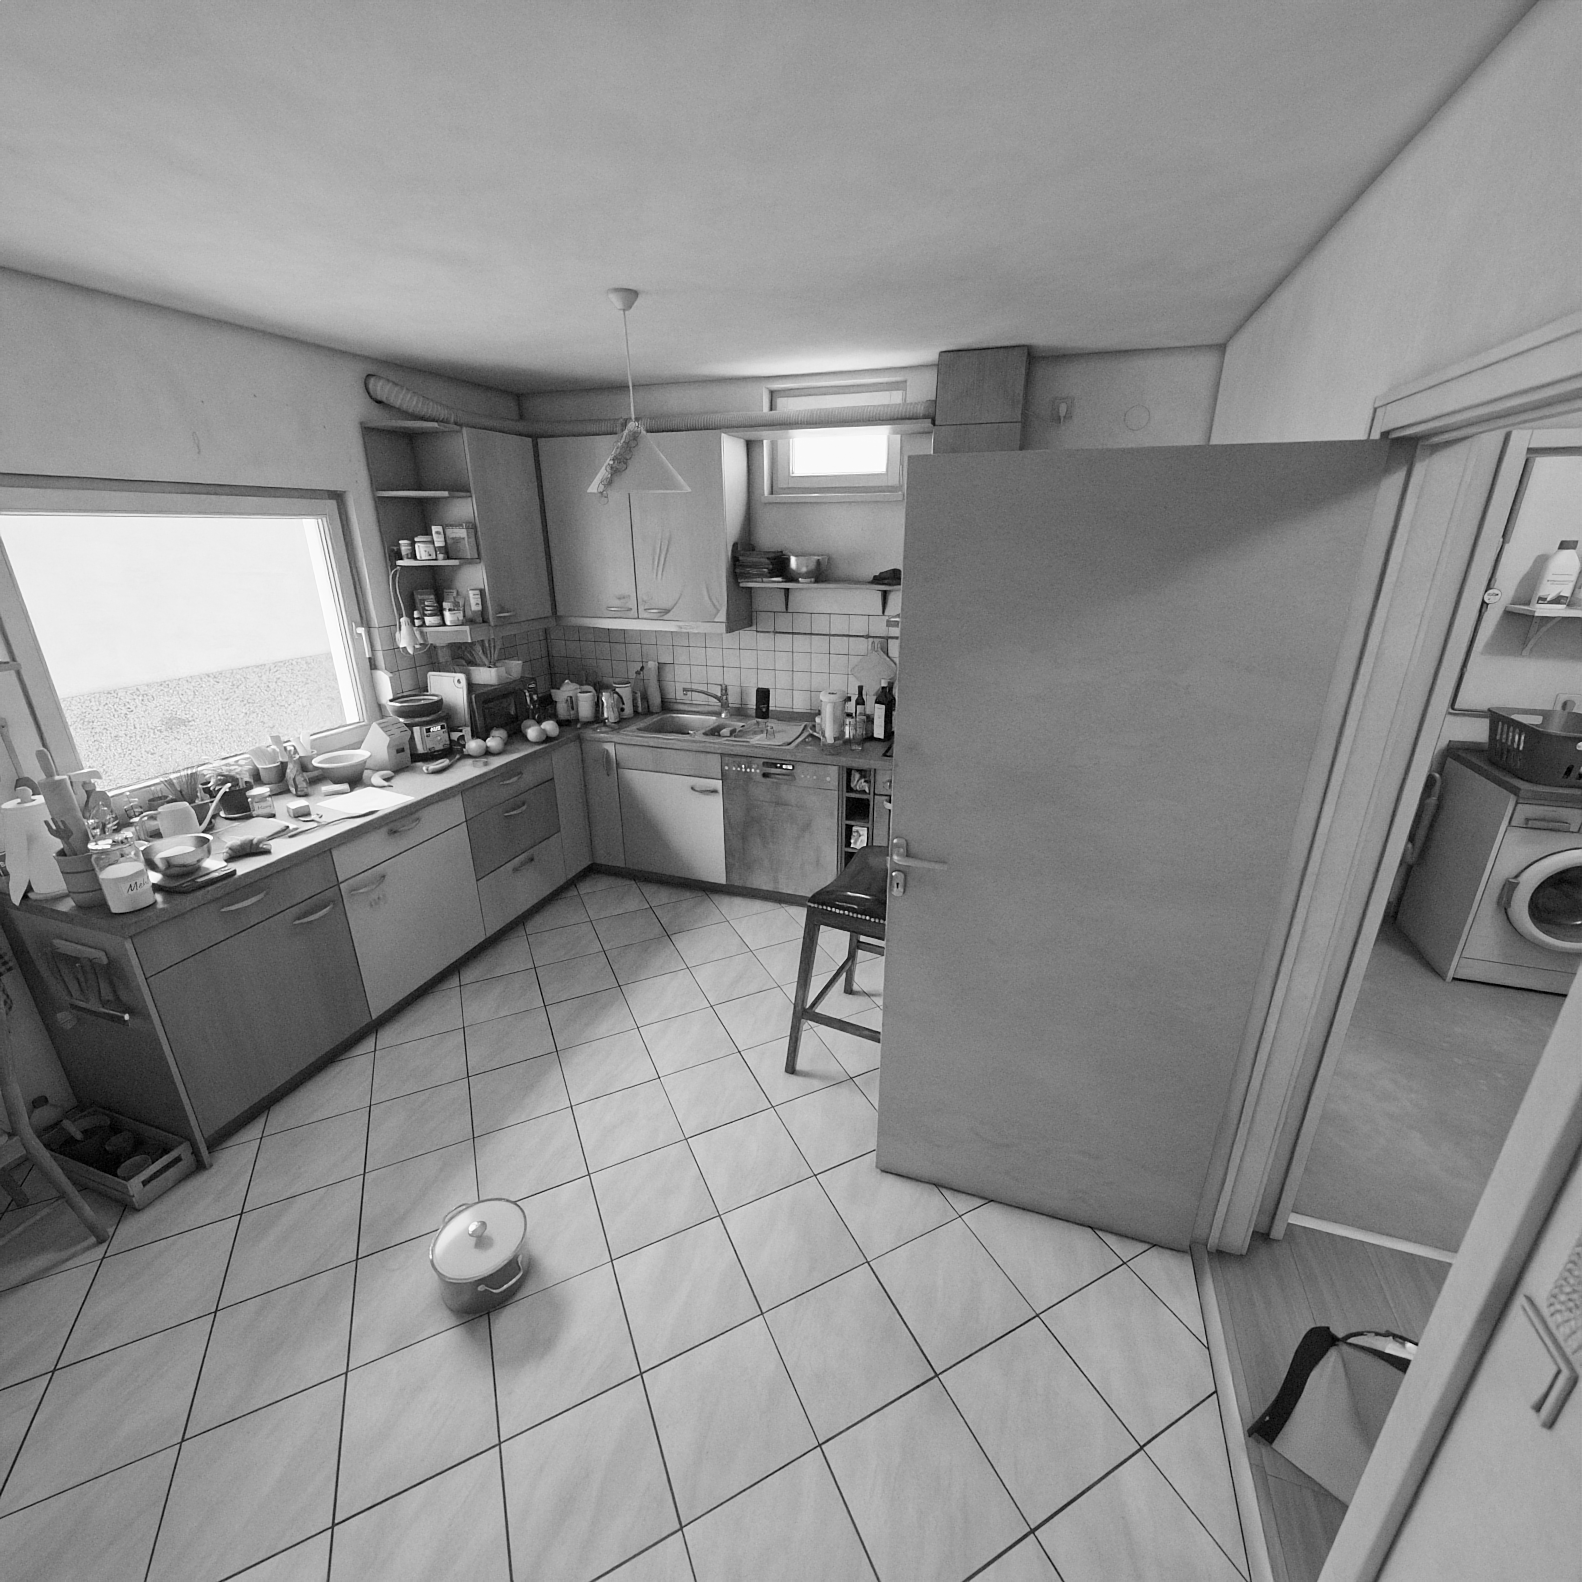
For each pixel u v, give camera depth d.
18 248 1.860
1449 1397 0.839
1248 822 1.543
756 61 1.124
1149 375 2.965
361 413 3.043
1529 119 0.988
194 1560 1.372
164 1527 1.417
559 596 3.829
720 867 3.743
